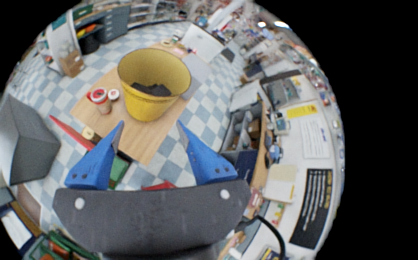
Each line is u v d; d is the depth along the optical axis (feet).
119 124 0.391
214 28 2.344
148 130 1.973
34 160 1.718
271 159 3.669
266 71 5.209
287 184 2.350
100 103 1.247
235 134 6.159
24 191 1.861
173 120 2.150
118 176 3.618
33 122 1.750
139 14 2.579
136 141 1.896
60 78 2.718
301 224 1.083
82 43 2.215
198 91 5.523
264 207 3.099
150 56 1.125
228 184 0.188
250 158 3.491
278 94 4.233
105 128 1.698
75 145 3.407
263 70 5.222
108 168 0.267
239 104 5.193
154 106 1.273
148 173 4.495
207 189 0.177
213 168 0.244
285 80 3.444
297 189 1.962
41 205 2.411
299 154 2.328
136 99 1.124
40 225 2.101
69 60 1.996
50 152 2.552
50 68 2.122
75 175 0.181
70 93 3.135
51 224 2.531
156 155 4.626
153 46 1.995
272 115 3.822
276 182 2.895
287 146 3.120
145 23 3.902
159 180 4.652
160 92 1.520
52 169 2.916
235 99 5.889
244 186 0.189
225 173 0.235
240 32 7.133
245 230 3.239
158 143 2.036
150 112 1.487
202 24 2.559
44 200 2.560
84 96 1.506
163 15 3.975
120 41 3.780
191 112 5.282
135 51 0.919
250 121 5.013
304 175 1.822
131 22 3.330
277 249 1.399
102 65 3.610
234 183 0.191
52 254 1.172
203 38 3.075
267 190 3.147
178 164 4.969
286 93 3.220
